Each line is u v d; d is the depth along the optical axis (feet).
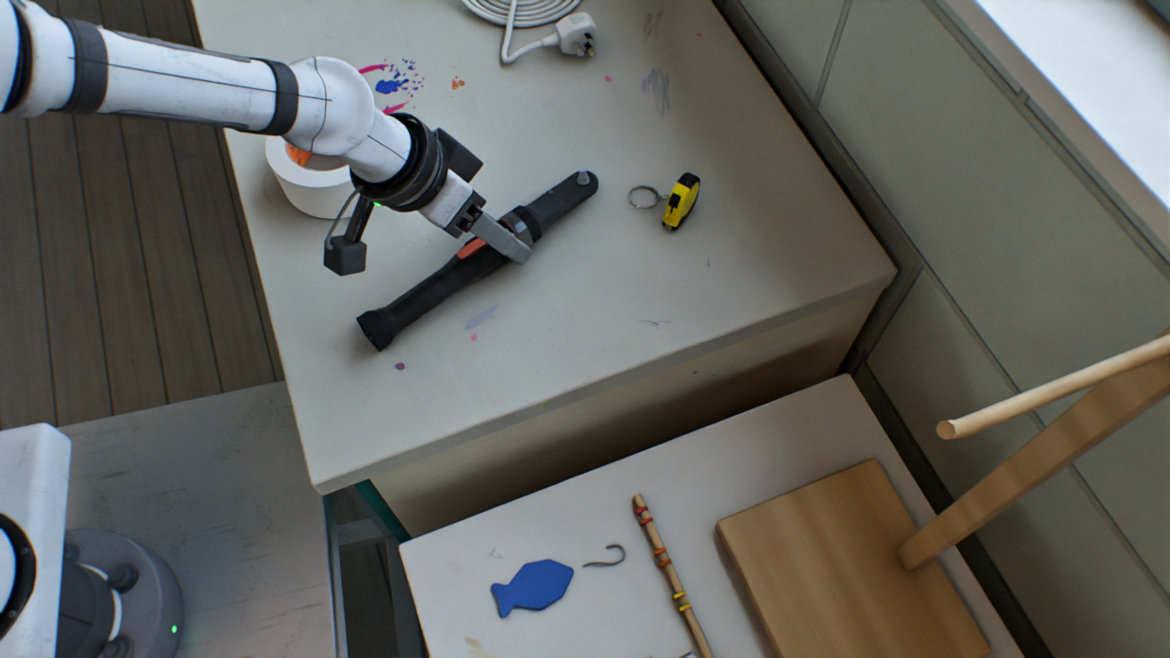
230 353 5.397
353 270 2.057
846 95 2.609
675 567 2.420
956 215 2.297
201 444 2.723
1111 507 2.109
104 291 5.646
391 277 2.532
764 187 2.669
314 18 3.088
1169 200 1.605
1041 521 2.399
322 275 2.541
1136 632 2.179
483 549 2.456
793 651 2.249
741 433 2.616
